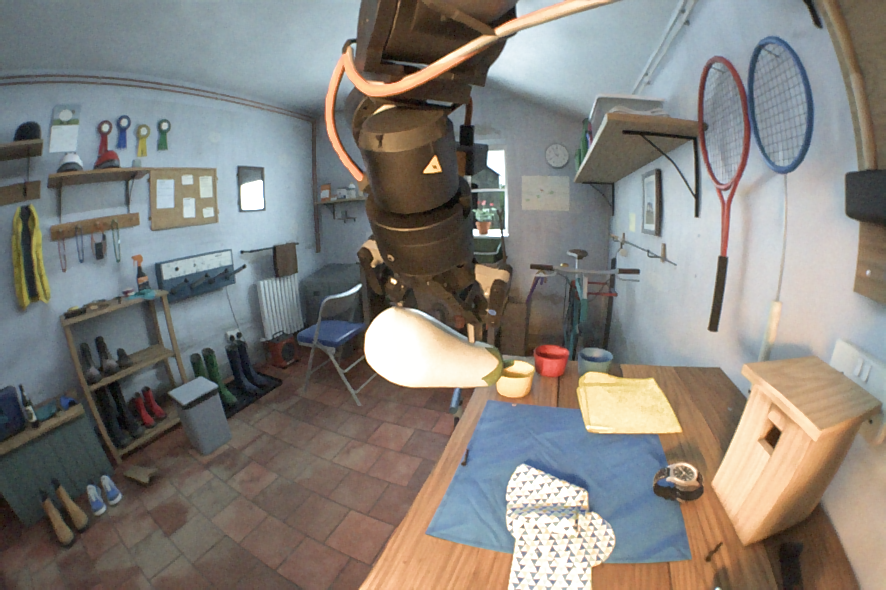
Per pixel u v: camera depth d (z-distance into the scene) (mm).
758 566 131
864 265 145
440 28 116
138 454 1216
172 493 1039
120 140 1246
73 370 1047
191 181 1889
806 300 291
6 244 567
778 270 379
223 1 930
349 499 1252
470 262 243
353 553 957
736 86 387
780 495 147
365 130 163
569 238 2621
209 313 2179
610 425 454
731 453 256
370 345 285
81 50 619
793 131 272
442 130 164
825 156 206
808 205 274
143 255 1591
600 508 302
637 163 1278
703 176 700
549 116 2423
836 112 150
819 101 179
